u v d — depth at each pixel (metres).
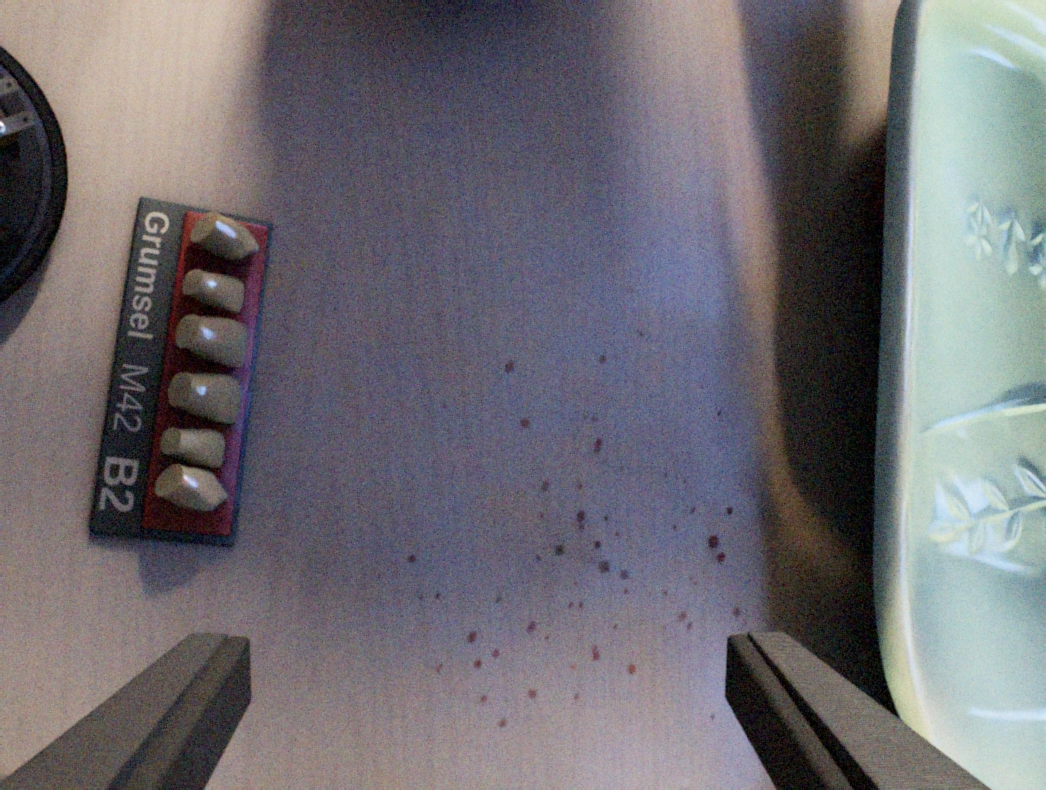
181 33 0.198
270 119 0.203
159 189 0.192
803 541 0.240
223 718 0.087
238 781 0.181
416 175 0.214
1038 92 0.282
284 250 0.200
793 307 0.250
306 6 0.210
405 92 0.216
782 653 0.094
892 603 0.218
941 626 0.231
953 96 0.264
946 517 0.241
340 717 0.190
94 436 0.180
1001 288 0.262
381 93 0.214
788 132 0.258
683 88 0.247
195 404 0.180
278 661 0.187
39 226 0.178
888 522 0.221
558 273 0.224
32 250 0.176
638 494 0.224
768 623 0.232
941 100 0.261
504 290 0.218
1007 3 0.272
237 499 0.187
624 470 0.223
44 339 0.179
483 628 0.204
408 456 0.204
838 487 0.246
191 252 0.190
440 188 0.216
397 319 0.207
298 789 0.185
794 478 0.241
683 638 0.222
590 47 0.238
